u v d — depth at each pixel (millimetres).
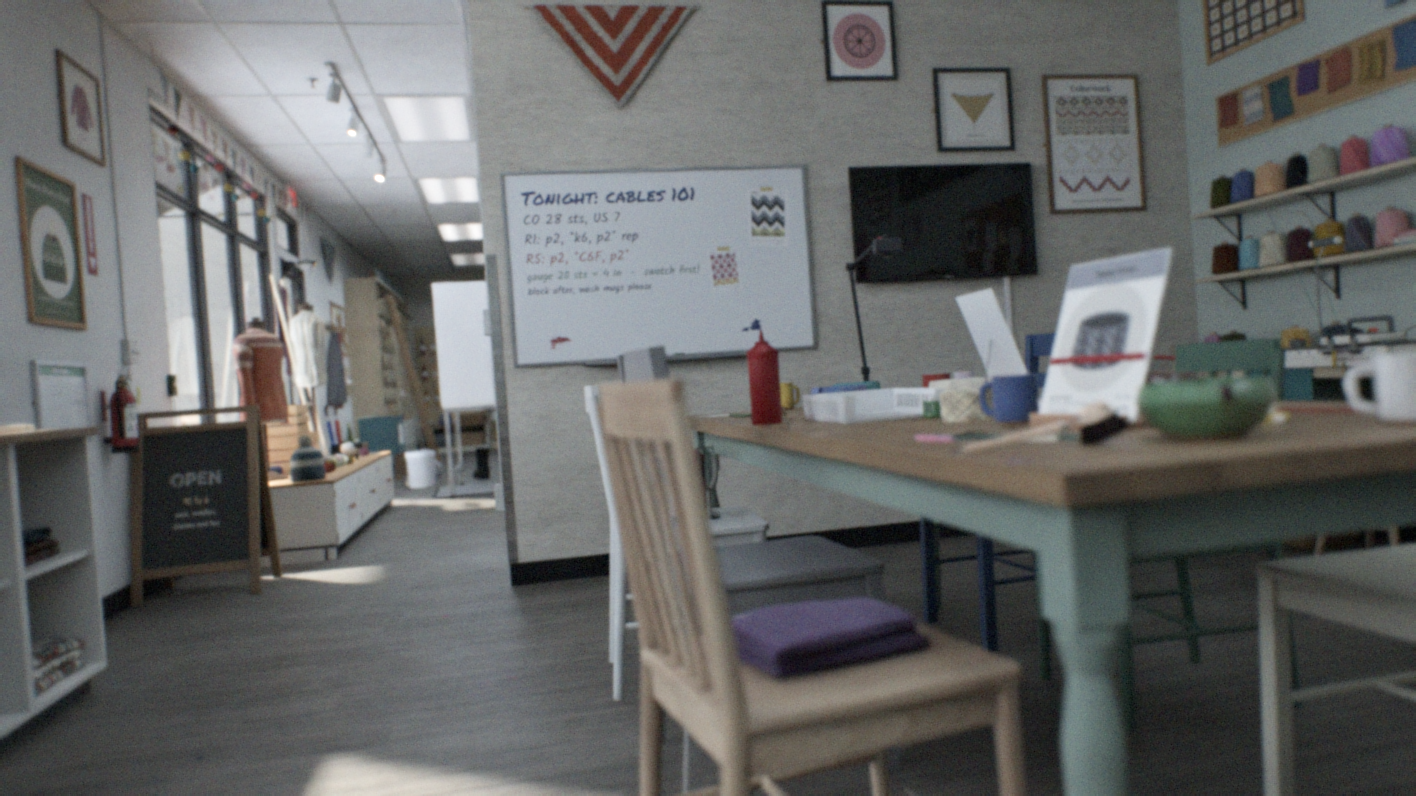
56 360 3962
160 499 4605
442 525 6587
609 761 2253
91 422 4202
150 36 4992
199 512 4625
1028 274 4817
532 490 4388
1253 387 1217
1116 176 4984
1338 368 3492
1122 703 2222
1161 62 5046
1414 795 1817
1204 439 1258
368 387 11294
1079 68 4949
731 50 4572
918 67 4767
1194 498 1154
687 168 4512
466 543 5713
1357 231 3951
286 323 7569
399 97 6261
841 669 1357
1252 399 1212
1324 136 4238
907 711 1269
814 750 1223
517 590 4262
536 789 2124
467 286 8335
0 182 3618
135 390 4776
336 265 10903
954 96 4797
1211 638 2870
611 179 4445
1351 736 2103
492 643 3389
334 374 9761
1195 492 1065
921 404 2382
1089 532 1097
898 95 4746
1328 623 2938
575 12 4390
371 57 5522
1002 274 4786
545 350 4385
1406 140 3780
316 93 6090
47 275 3918
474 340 8348
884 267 4658
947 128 4790
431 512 7375
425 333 15241
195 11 4722
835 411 2251
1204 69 4917
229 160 6789
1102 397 1570
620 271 4455
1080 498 1035
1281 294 4535
